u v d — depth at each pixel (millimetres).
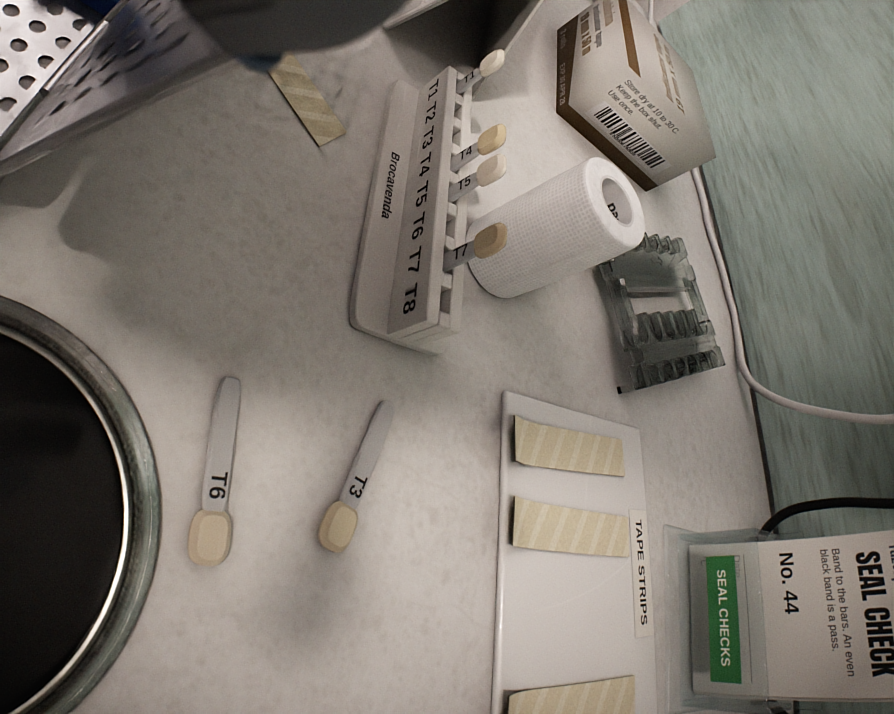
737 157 536
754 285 454
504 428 223
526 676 167
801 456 350
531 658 173
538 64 420
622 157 418
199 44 86
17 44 169
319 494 164
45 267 145
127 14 162
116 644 107
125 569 116
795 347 397
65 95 119
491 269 253
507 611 178
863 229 397
